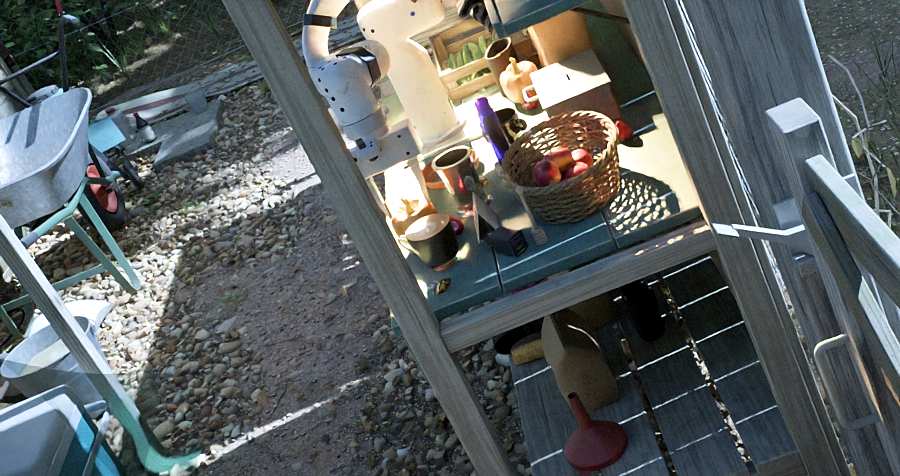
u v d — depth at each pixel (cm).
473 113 247.4
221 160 548.9
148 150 601.1
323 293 392.8
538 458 221.1
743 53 147.8
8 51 629.5
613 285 181.9
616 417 222.2
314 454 314.1
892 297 124.1
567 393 223.0
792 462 199.1
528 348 246.1
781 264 170.0
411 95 238.0
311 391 343.9
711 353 227.4
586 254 184.2
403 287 178.2
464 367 322.2
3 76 603.7
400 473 296.5
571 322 227.7
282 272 420.3
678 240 179.4
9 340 465.7
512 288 185.8
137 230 516.6
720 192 175.3
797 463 199.3
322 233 435.4
